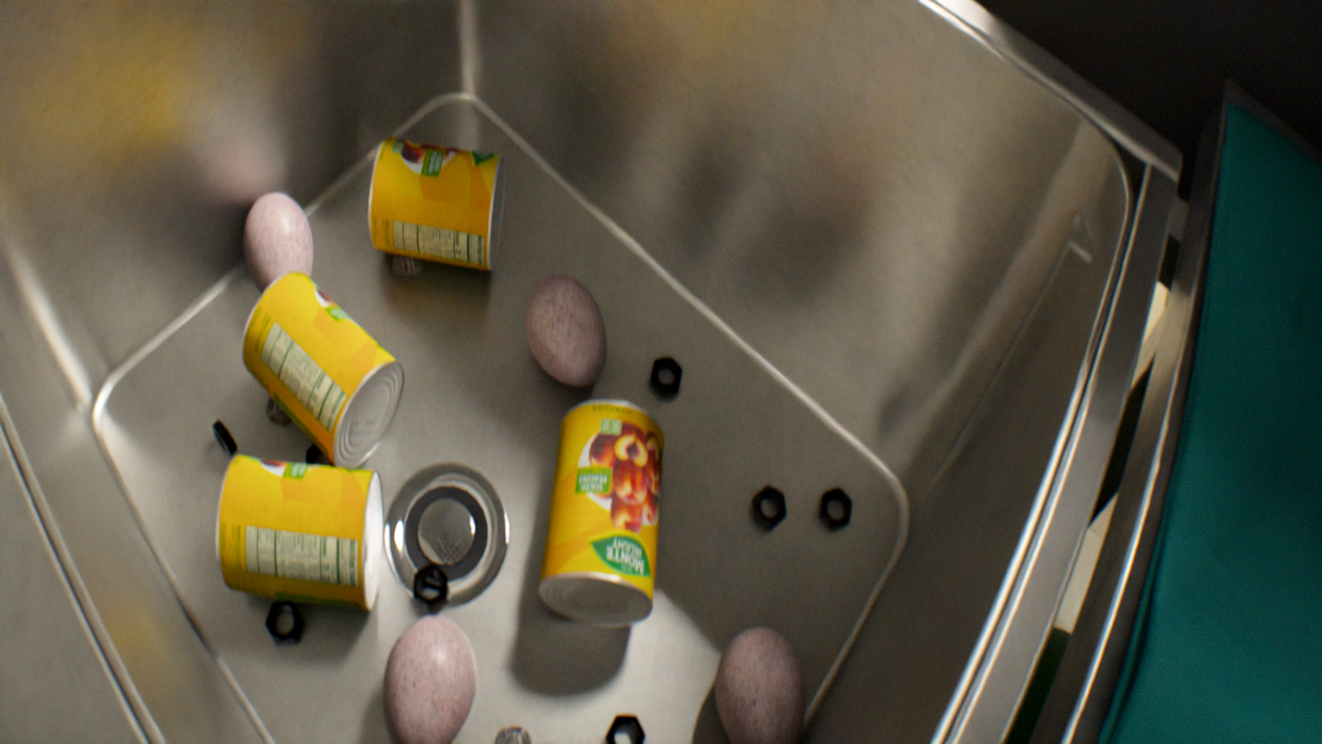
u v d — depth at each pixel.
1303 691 0.177
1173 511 0.248
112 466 0.597
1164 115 0.504
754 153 0.592
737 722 0.445
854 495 0.577
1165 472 0.264
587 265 0.721
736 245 0.637
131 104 0.587
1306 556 0.213
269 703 0.494
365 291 0.708
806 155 0.555
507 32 0.768
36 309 0.559
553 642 0.524
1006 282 0.459
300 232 0.685
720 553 0.558
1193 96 0.481
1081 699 0.217
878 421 0.580
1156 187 0.357
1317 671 0.180
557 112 0.753
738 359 0.658
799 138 0.555
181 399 0.639
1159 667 0.201
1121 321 0.312
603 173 0.733
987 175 0.451
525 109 0.788
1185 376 0.289
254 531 0.505
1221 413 0.267
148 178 0.619
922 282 0.512
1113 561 0.259
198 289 0.694
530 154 0.799
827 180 0.548
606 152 0.720
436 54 0.820
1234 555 0.226
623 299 0.699
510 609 0.540
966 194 0.466
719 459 0.605
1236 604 0.213
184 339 0.674
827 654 0.503
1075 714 0.214
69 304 0.595
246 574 0.504
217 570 0.552
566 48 0.712
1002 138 0.436
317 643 0.523
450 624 0.492
